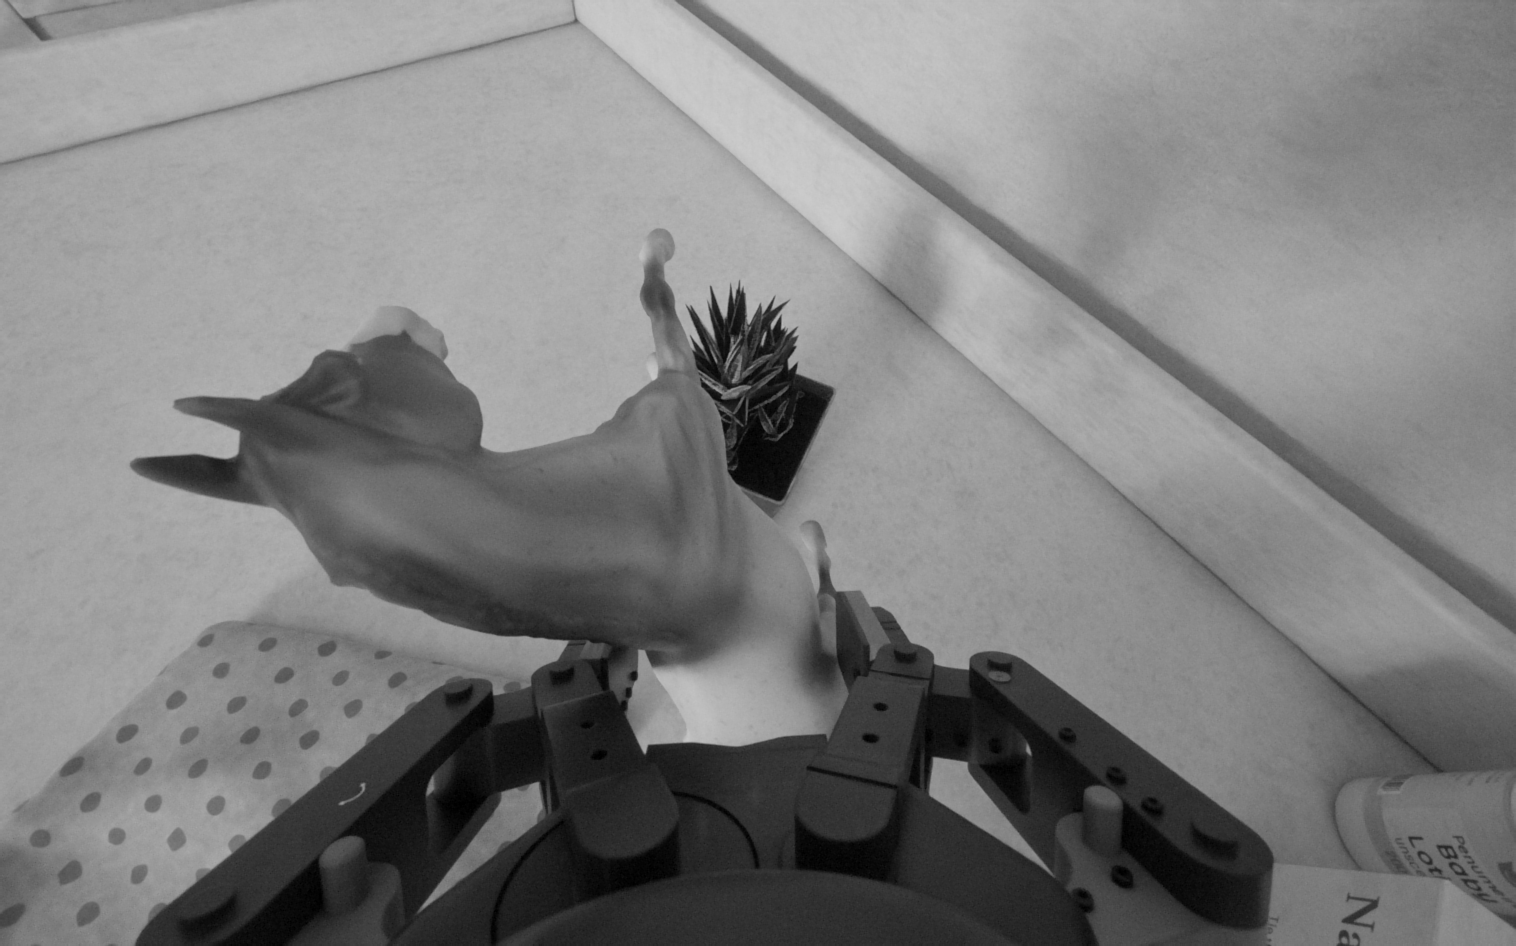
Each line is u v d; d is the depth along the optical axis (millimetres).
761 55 524
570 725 97
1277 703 333
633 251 484
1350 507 329
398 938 68
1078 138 346
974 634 341
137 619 311
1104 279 376
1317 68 254
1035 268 412
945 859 76
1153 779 89
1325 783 314
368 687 289
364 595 326
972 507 384
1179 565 374
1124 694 330
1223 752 318
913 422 416
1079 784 93
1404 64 234
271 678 290
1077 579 363
